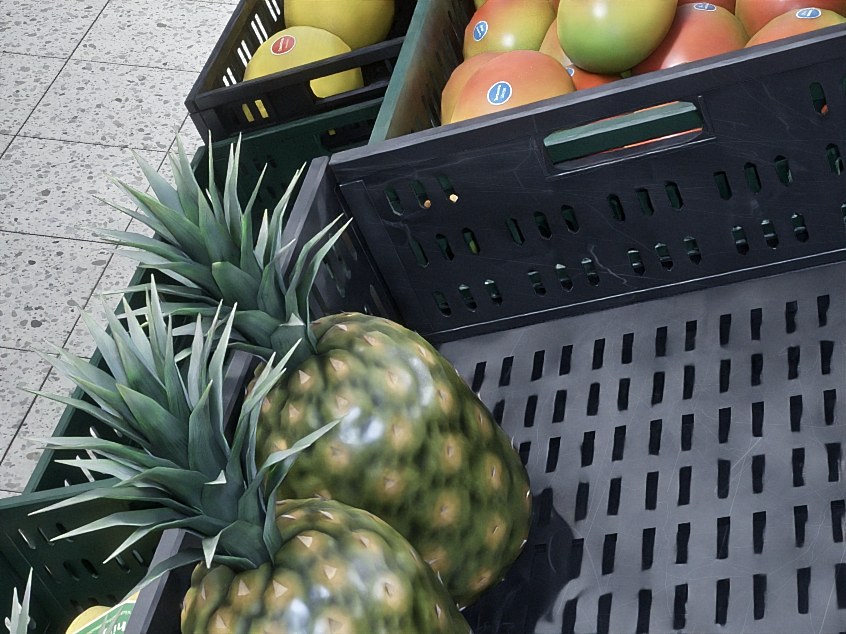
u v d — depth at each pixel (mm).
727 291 969
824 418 846
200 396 633
